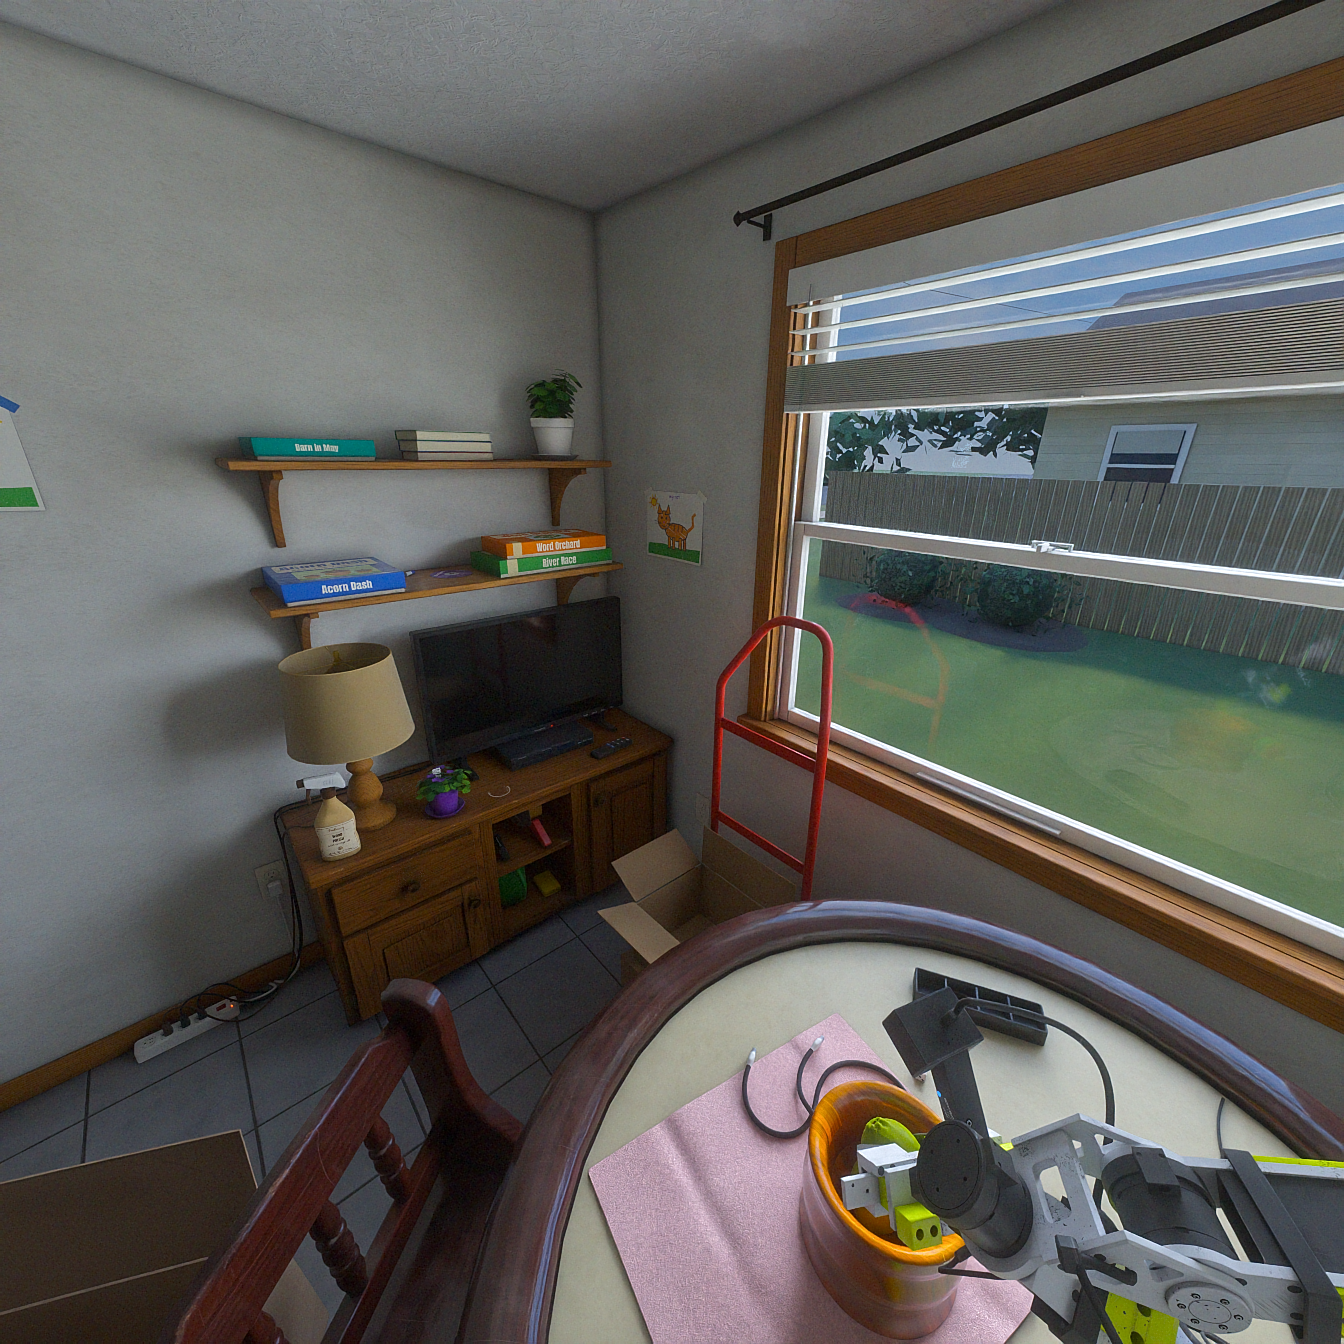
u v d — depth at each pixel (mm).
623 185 1659
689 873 1749
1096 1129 440
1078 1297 413
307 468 1374
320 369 1533
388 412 1657
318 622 1690
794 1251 688
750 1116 815
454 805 1711
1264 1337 642
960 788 1428
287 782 1758
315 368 1526
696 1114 817
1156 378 937
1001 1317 643
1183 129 876
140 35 1120
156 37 1122
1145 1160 417
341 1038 1717
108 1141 1480
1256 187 817
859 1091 730
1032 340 1046
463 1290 859
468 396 1781
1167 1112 842
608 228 1840
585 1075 836
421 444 1562
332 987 1874
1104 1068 482
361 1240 1297
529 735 2083
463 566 1881
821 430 1530
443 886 1710
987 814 1368
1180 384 917
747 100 1228
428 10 1006
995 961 1061
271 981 1885
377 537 1727
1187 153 878
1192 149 873
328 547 1654
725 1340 621
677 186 1602
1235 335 865
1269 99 814
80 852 1500
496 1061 1654
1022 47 1003
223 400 1431
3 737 1356
